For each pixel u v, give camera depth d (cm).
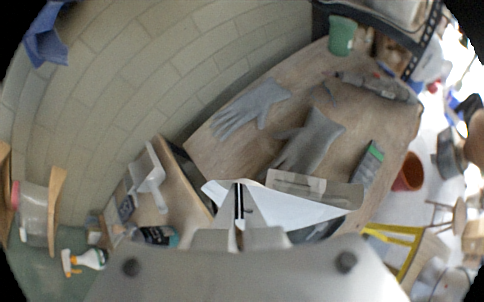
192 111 46.1
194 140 42.2
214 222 5.7
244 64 44.5
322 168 30.8
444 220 45.8
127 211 34.7
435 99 75.1
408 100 23.7
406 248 63.3
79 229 31.8
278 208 15.5
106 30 11.4
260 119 36.5
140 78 26.3
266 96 38.3
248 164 35.7
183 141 53.0
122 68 21.0
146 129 38.0
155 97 33.2
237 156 37.1
